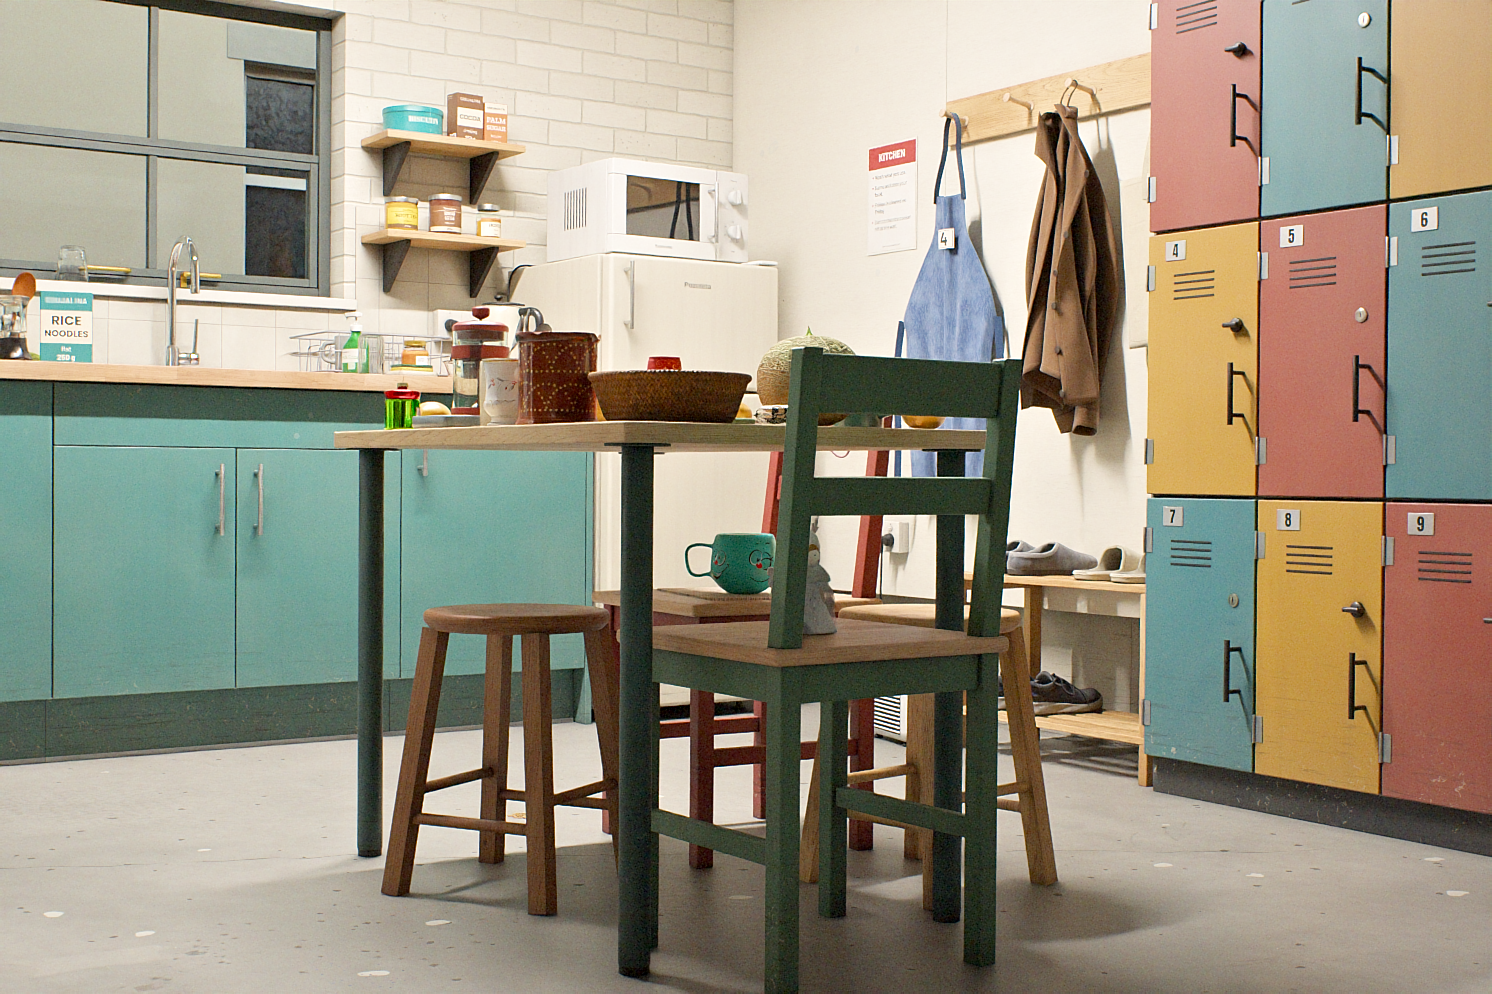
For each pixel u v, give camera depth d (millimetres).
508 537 4776
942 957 2565
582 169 5114
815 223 5481
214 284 5022
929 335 4953
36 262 4762
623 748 2456
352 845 3300
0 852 3208
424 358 4817
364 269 5151
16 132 4737
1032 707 3038
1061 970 2502
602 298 4915
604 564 4905
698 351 5036
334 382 4462
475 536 4724
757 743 3593
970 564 4908
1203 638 3783
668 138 5713
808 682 2350
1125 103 4413
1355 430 3473
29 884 2963
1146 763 3991
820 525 5462
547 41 5471
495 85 5377
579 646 4900
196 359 4808
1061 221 4408
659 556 4976
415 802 2919
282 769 4132
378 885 2983
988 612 2510
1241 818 3630
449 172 5300
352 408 4531
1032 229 4465
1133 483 4420
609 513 4891
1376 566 3434
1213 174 3759
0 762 4139
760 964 2522
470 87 5333
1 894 2891
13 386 4082
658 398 2532
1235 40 3710
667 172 5091
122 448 4219
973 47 4895
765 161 5696
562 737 4672
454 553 4691
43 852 3212
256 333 4980
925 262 4949
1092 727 4158
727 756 3158
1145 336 4294
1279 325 3621
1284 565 3611
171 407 4281
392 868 2914
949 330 4862
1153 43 3894
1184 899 2928
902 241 5138
